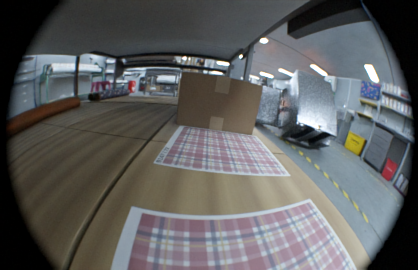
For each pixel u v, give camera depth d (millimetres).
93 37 344
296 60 3969
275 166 267
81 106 598
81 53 492
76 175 120
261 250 88
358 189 407
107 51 899
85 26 199
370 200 256
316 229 99
